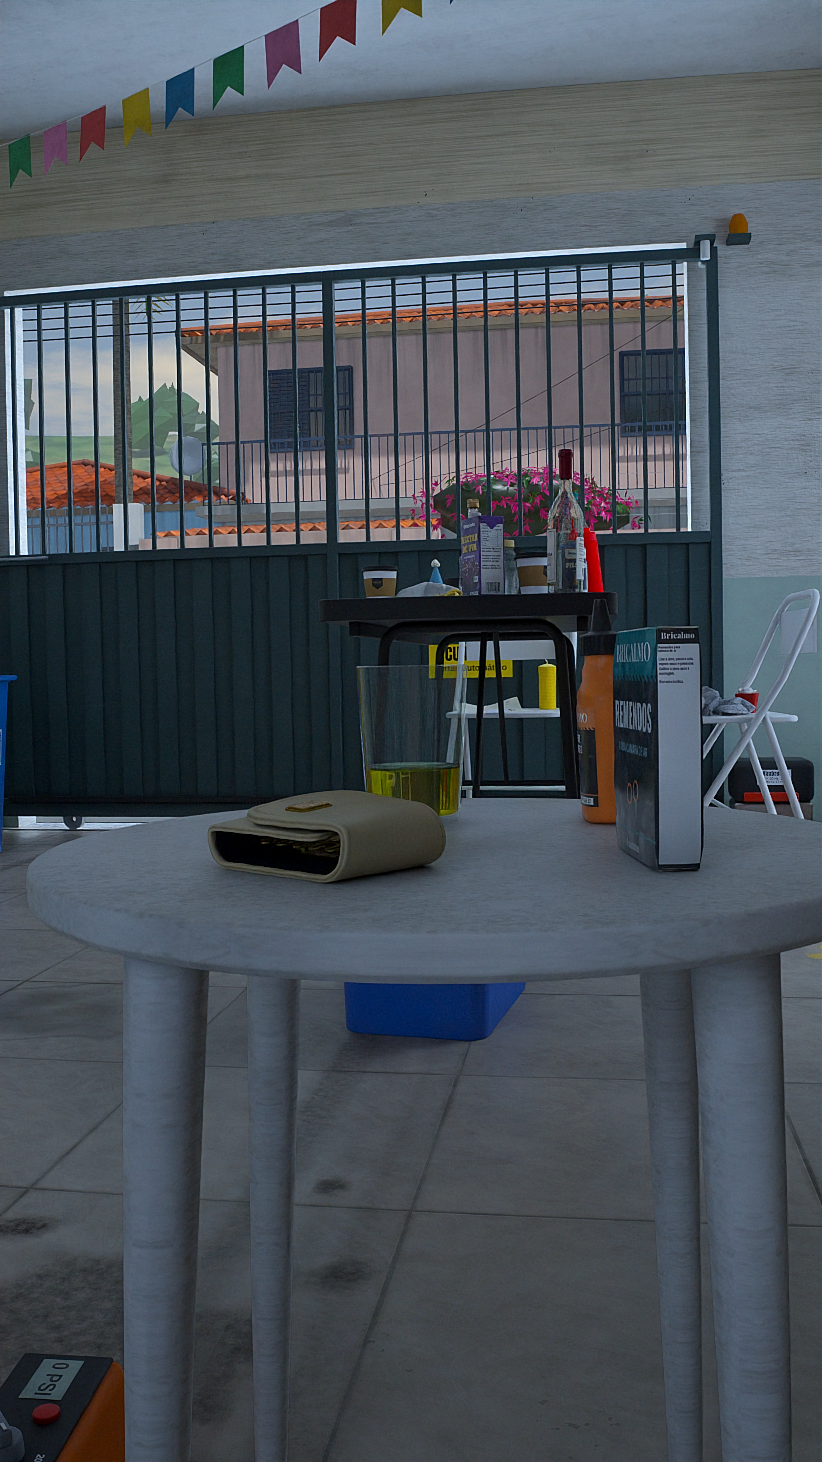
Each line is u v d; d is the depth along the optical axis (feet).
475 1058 6.007
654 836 1.794
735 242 13.731
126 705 14.922
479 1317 3.569
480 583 8.076
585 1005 6.912
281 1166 2.624
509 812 2.578
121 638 14.887
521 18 12.502
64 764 15.083
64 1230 4.174
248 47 13.000
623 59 13.404
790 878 1.721
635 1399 3.133
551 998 7.076
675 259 13.644
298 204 14.562
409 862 1.832
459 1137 4.986
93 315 14.735
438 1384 3.225
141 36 12.688
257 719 14.723
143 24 12.443
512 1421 3.052
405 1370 3.296
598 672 2.364
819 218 13.675
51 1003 7.129
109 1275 3.849
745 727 11.349
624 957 1.440
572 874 1.795
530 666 14.161
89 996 7.278
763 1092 1.656
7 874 11.825
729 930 1.488
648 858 1.833
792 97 13.645
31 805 15.137
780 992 1.682
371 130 14.385
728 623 14.066
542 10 12.345
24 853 13.217
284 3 12.121
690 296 13.937
